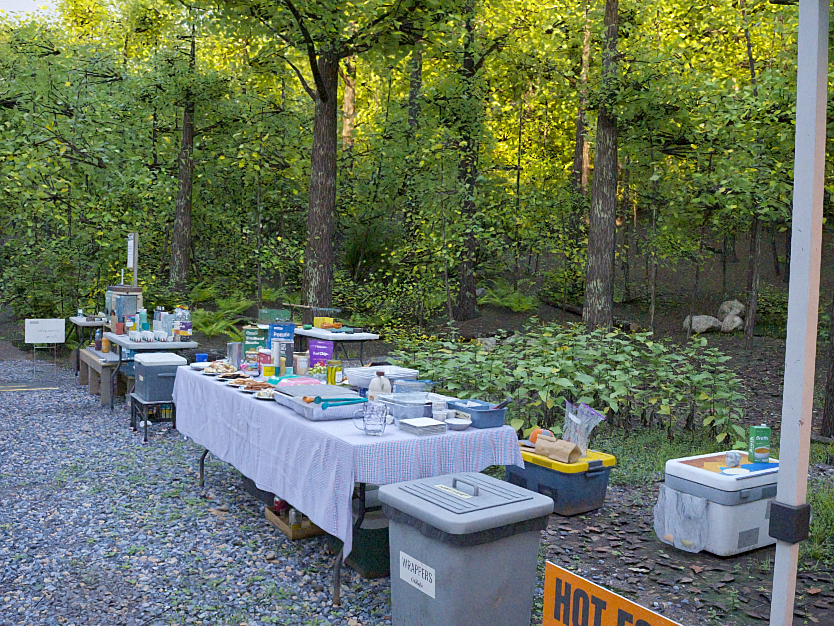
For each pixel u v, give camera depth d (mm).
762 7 14200
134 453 5323
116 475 4726
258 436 3476
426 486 2582
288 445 3175
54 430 5974
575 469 4154
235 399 3765
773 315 13821
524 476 4456
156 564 3308
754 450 3881
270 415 3353
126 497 4283
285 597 3026
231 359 4576
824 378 9811
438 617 2343
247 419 3598
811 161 1047
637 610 1422
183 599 2964
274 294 18270
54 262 10375
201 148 21317
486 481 2659
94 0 35229
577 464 4173
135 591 3005
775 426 7176
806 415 1066
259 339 4848
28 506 4036
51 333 9000
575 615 1564
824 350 11240
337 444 2779
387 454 2742
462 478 2544
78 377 8934
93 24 36867
